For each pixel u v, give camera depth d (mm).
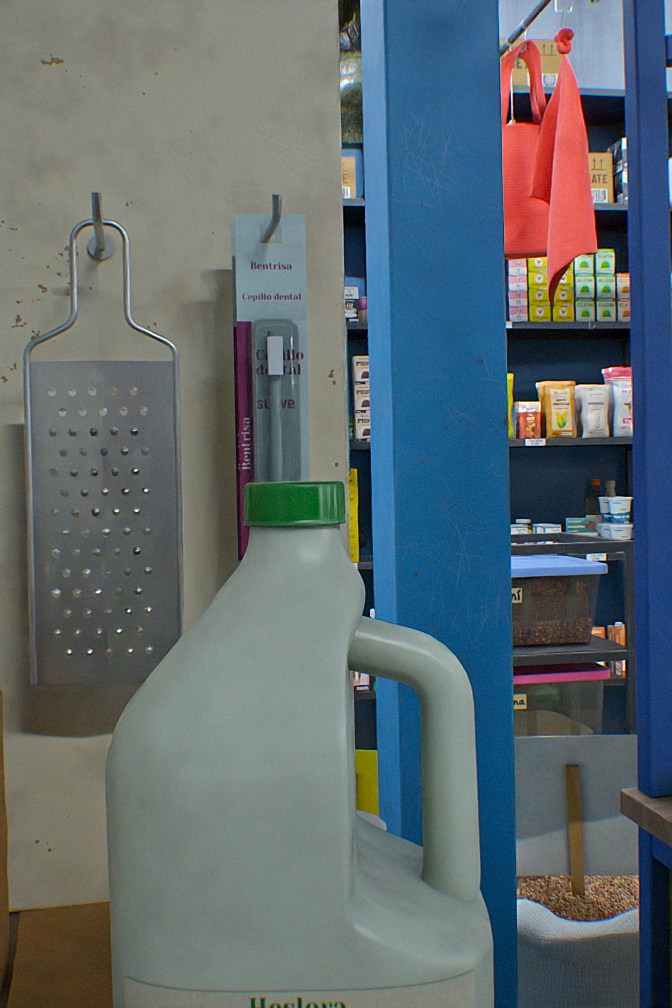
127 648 798
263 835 451
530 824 1322
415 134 1008
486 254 1020
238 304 796
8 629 837
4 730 838
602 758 1301
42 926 775
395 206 1007
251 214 794
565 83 3436
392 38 1003
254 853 452
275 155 861
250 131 858
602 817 1307
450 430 1018
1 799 728
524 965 1252
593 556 4600
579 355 5012
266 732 457
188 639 495
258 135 859
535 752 1313
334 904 452
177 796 454
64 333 840
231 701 465
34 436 790
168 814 455
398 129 1006
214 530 859
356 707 4886
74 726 846
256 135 859
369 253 1086
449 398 1017
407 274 1009
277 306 800
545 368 4989
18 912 847
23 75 832
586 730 3086
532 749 1314
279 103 861
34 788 842
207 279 855
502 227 1022
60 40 835
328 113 867
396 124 1005
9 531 836
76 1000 663
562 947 1206
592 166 4656
